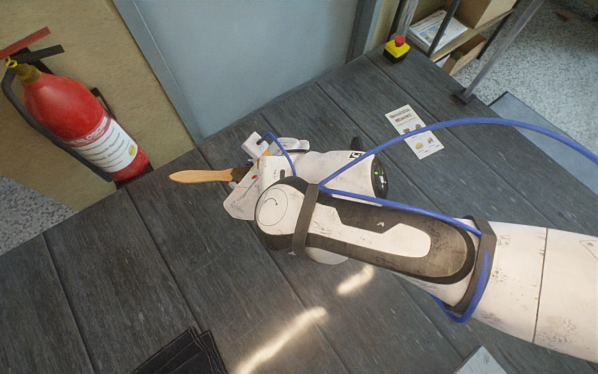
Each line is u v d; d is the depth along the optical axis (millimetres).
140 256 839
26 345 741
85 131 801
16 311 774
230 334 759
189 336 742
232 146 998
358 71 1152
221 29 1149
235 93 1466
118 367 724
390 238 285
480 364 725
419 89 1118
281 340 755
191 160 973
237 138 1012
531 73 2161
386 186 433
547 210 918
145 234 866
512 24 2387
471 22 1742
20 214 1646
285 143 597
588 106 2038
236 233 871
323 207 330
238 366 729
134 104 1035
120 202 907
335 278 821
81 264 827
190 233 869
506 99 2044
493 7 1671
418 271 268
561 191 946
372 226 296
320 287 811
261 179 457
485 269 251
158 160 1326
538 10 2466
